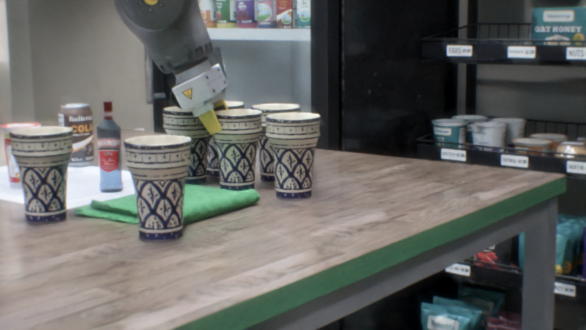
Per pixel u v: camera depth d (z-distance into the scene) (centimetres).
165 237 120.5
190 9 146.3
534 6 255.7
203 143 158.0
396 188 154.8
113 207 133.7
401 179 162.9
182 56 146.7
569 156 218.7
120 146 153.3
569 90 252.6
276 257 112.5
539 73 257.5
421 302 263.4
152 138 124.9
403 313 256.2
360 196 148.5
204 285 101.3
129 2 140.6
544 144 224.6
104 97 465.0
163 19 141.9
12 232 126.8
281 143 143.9
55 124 248.6
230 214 136.5
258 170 173.7
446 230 130.6
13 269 108.5
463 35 270.9
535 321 167.7
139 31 146.3
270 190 154.3
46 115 438.7
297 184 145.5
